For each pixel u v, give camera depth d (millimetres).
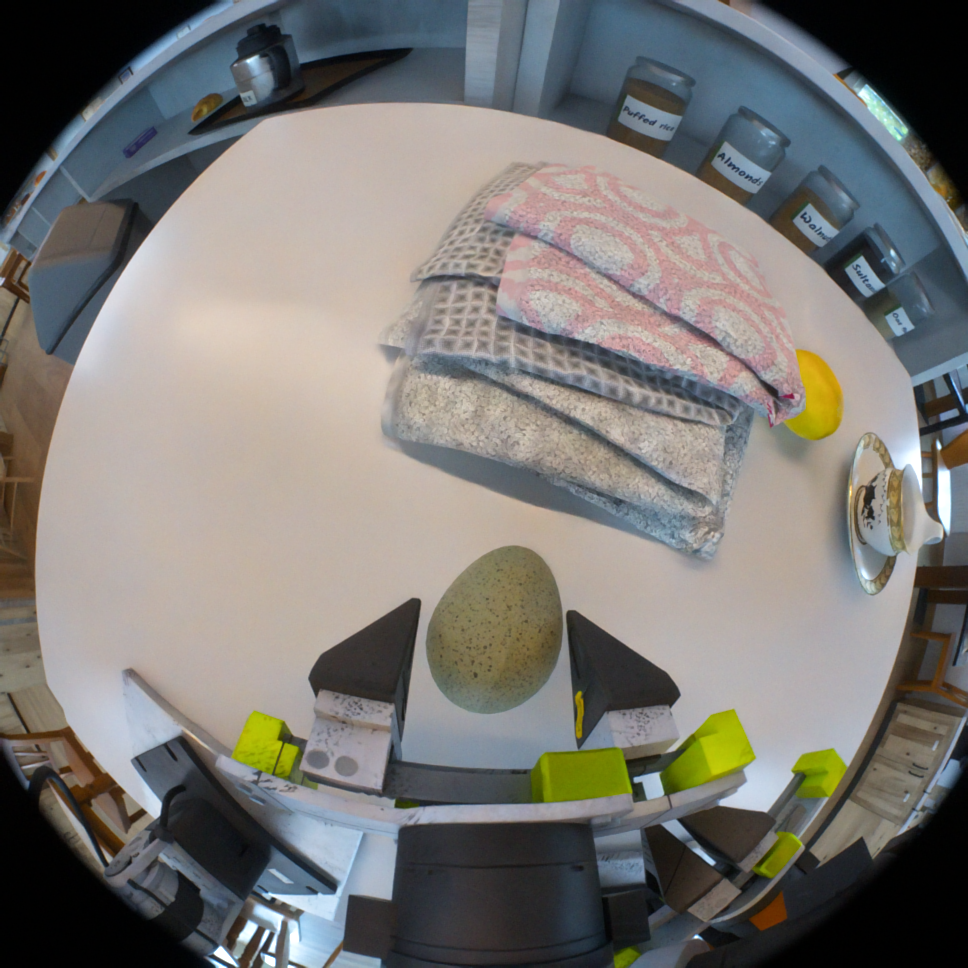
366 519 188
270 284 202
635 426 161
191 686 165
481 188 200
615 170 236
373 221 212
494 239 170
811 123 174
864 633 196
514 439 162
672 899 54
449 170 223
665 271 154
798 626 193
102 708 144
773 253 239
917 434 237
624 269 151
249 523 183
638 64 201
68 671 142
